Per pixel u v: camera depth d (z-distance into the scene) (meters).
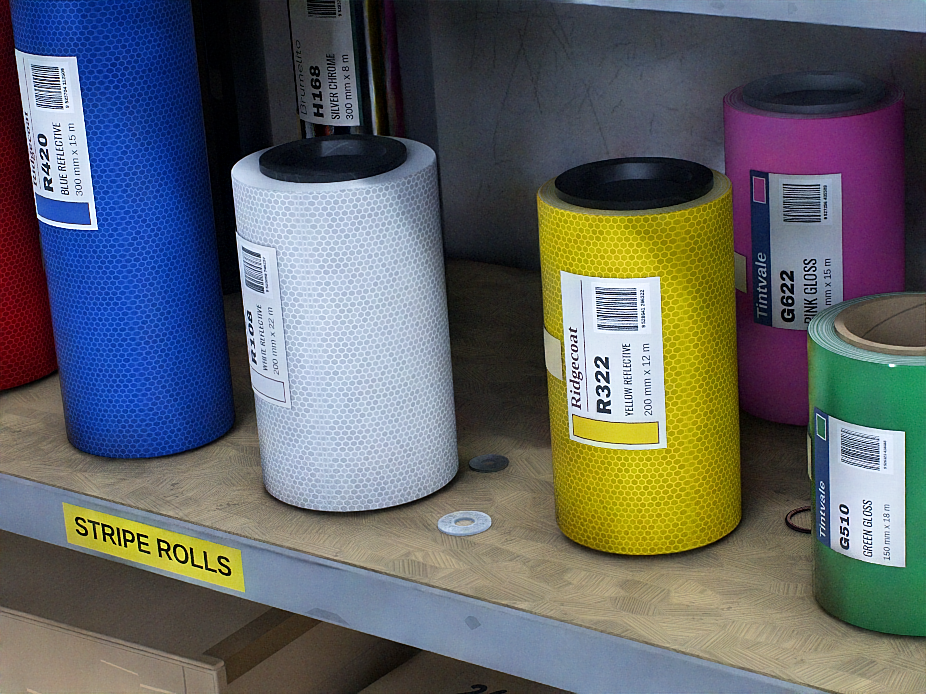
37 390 1.674
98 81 1.449
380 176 1.379
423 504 1.442
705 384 1.317
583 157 1.809
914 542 1.213
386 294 1.386
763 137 1.451
